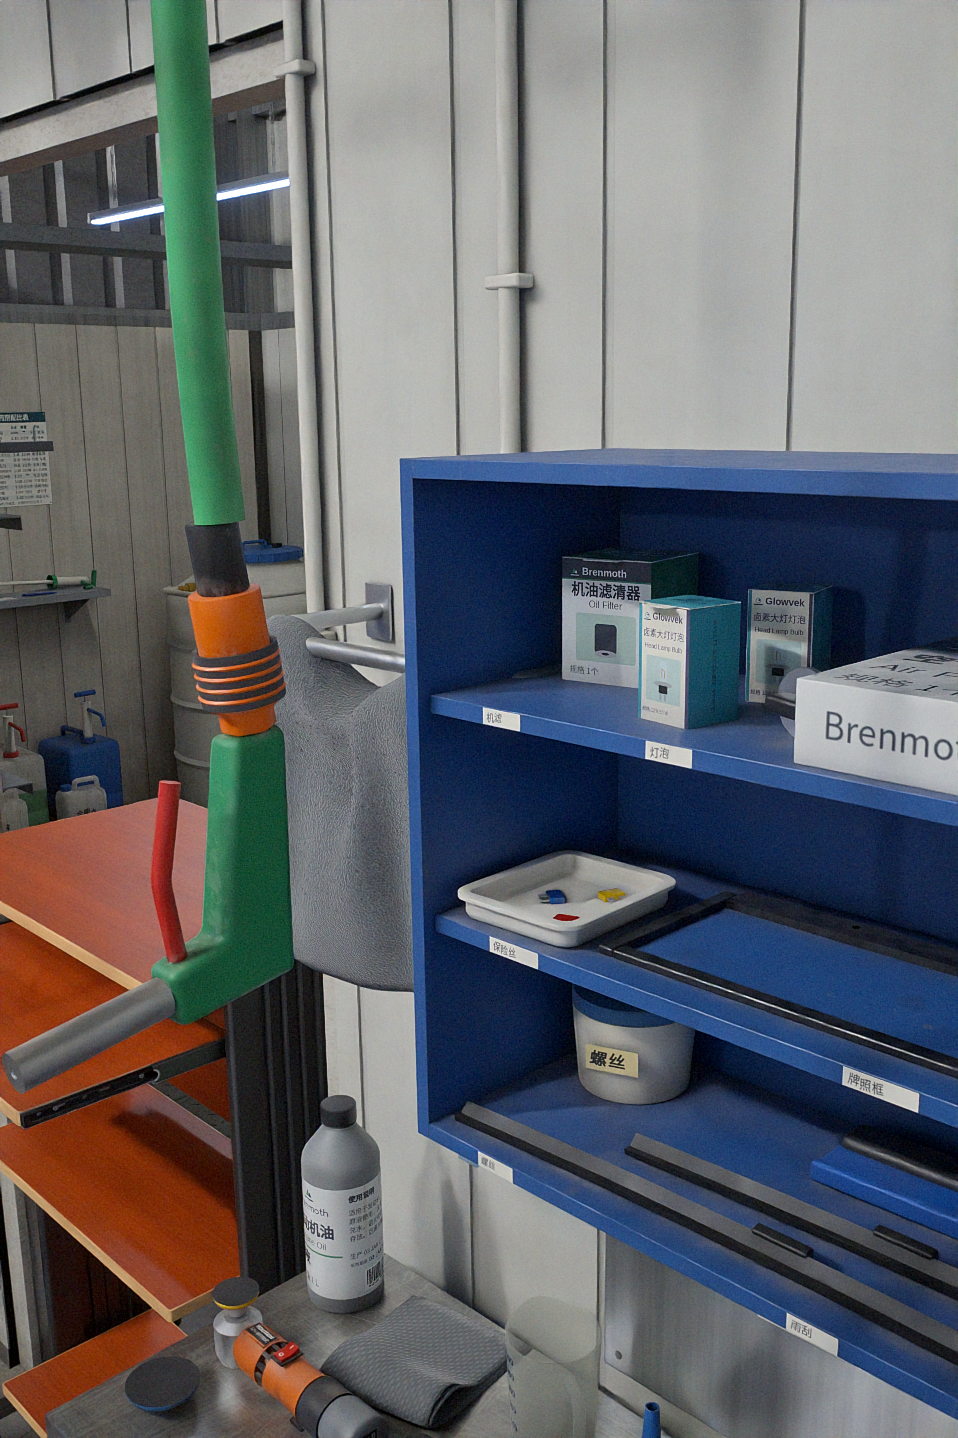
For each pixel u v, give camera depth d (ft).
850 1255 3.012
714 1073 3.844
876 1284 2.910
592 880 3.681
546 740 3.700
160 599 20.302
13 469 18.385
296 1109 6.370
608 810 3.937
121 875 6.945
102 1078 5.784
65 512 19.022
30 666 18.997
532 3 3.934
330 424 4.901
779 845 3.583
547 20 3.906
